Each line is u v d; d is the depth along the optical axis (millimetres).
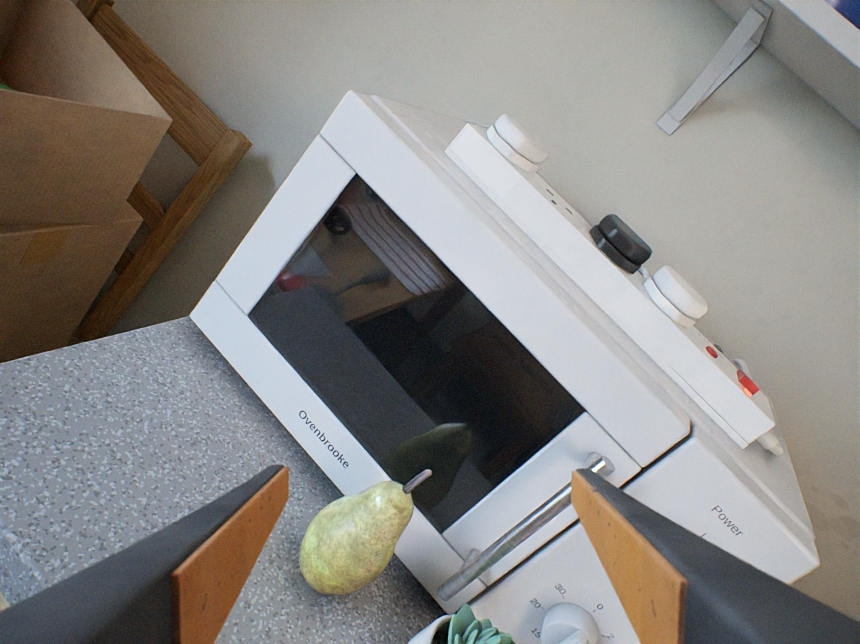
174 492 461
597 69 836
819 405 804
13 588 376
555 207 505
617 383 442
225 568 110
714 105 791
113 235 913
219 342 573
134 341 539
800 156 765
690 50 791
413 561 533
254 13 1018
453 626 436
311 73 997
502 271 460
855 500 808
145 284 1209
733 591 83
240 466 518
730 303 823
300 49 997
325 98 995
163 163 1142
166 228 1032
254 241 539
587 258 498
